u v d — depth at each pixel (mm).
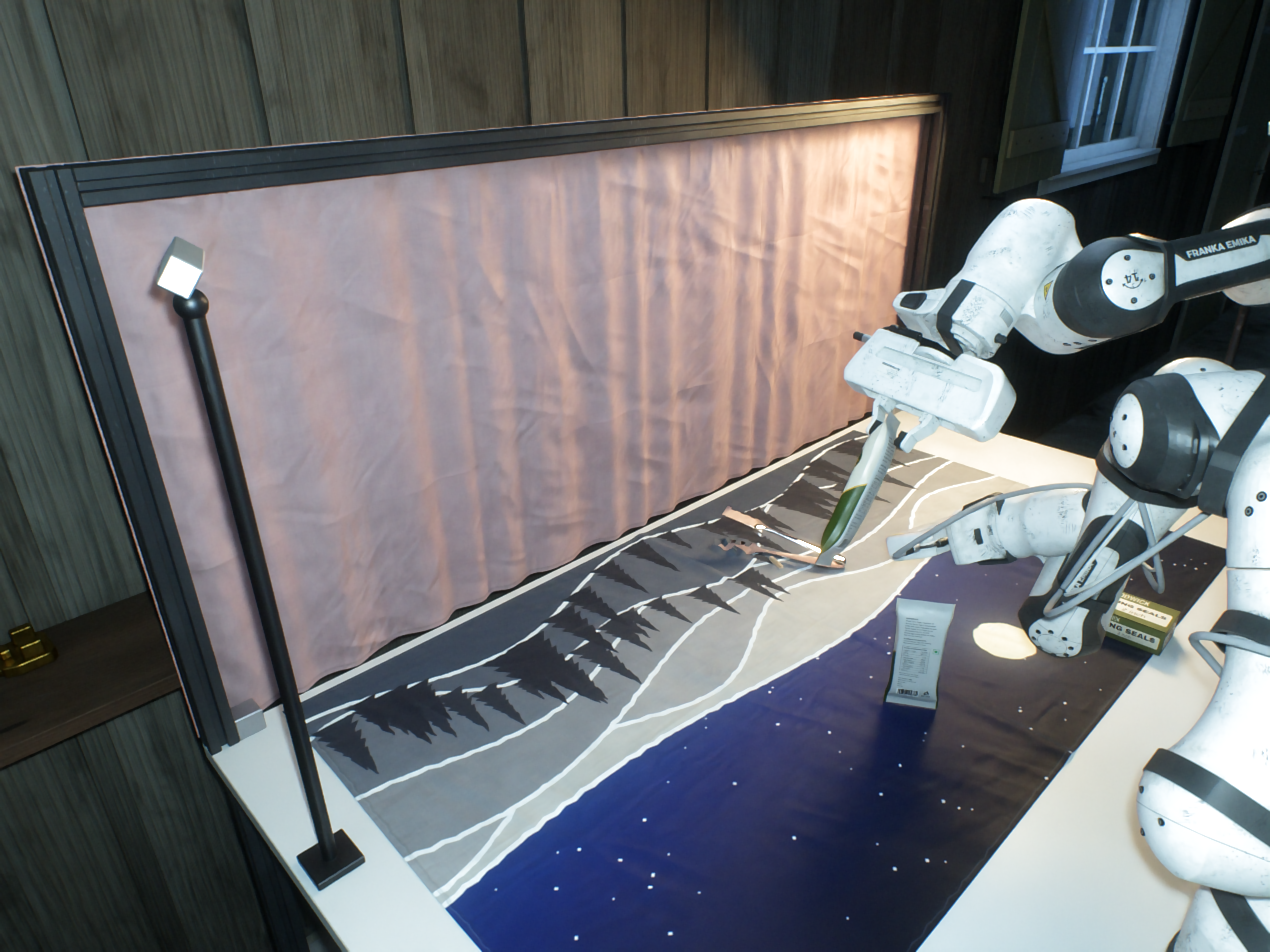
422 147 1142
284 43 1304
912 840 1060
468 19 1498
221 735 1219
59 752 1395
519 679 1346
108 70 1162
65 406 1249
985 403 908
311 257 1143
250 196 1060
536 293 1405
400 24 1415
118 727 1451
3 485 1219
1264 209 955
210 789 1610
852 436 2169
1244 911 698
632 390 1641
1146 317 869
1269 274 889
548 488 1560
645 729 1242
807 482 1943
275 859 1329
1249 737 642
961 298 955
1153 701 1277
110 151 1186
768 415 1965
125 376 982
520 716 1271
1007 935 945
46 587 1299
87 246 917
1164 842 654
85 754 1419
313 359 1186
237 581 1206
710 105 1961
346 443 1266
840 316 2054
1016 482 1924
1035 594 1094
